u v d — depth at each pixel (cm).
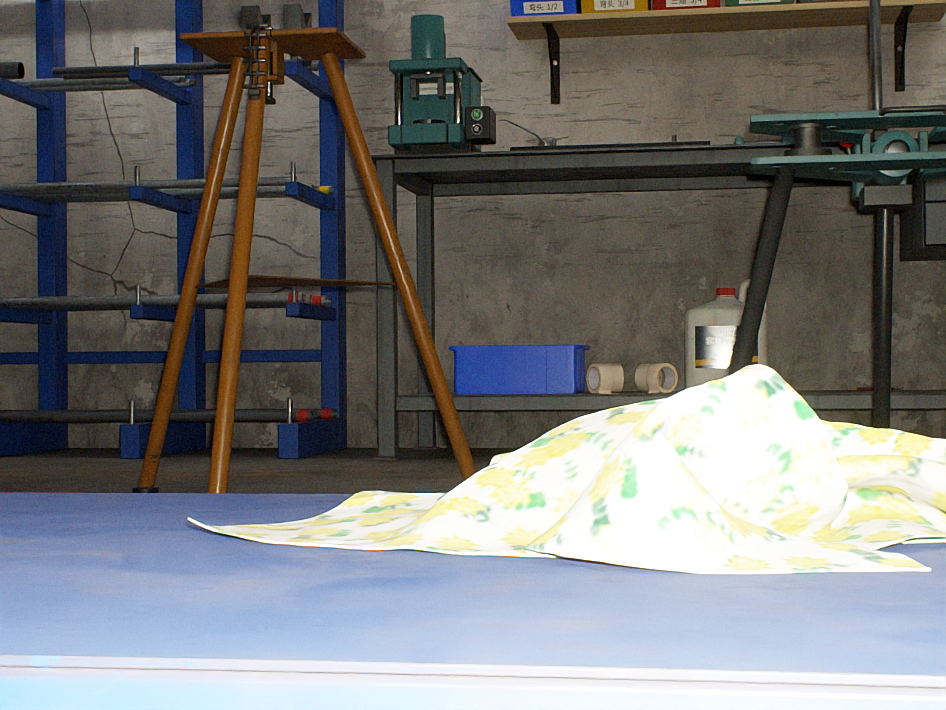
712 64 499.4
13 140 535.9
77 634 43.8
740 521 59.5
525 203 508.3
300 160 520.2
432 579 54.5
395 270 313.7
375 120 516.3
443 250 512.4
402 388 514.2
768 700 37.7
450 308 511.9
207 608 48.3
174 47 527.2
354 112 310.6
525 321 508.0
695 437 61.3
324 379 505.0
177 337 322.8
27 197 505.1
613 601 49.1
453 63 430.1
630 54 503.4
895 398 423.8
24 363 527.3
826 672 37.6
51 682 40.5
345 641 42.2
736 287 497.6
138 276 528.6
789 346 494.9
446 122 446.5
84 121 532.0
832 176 282.2
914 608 47.3
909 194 300.3
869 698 37.3
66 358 525.0
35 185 482.3
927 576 54.5
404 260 313.9
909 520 65.4
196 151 514.5
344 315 511.5
